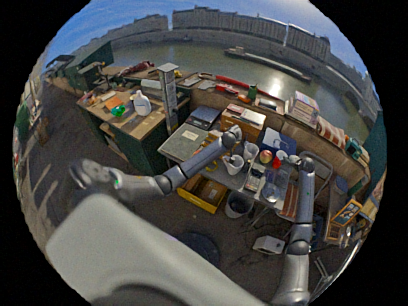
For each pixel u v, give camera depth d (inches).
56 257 2.06
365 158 23.58
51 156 67.83
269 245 36.28
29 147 73.49
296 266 8.22
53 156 67.96
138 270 3.00
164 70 28.33
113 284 2.43
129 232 3.84
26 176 50.53
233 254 42.87
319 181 41.45
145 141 38.00
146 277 2.89
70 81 89.08
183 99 46.08
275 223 49.63
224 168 32.86
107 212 4.19
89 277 2.27
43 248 21.40
